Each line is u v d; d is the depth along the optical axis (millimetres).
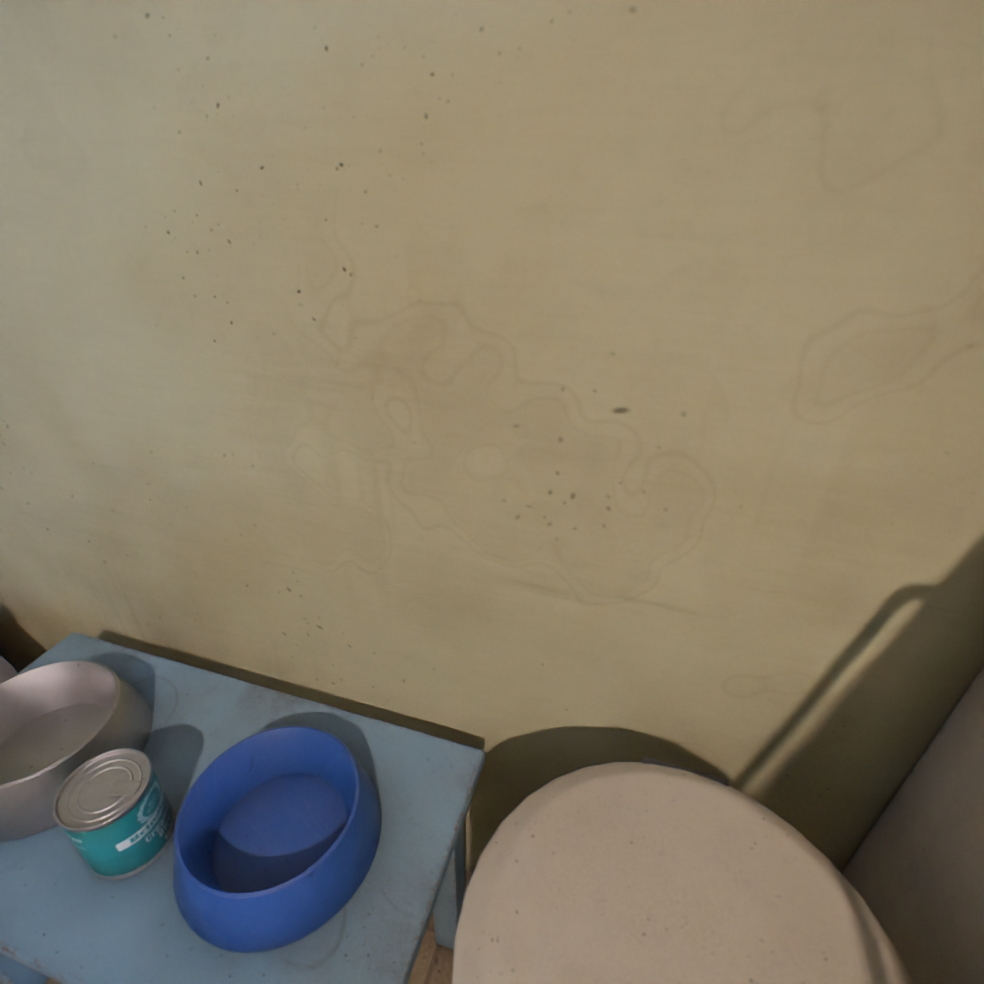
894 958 356
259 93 398
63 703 661
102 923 482
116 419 610
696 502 456
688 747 601
